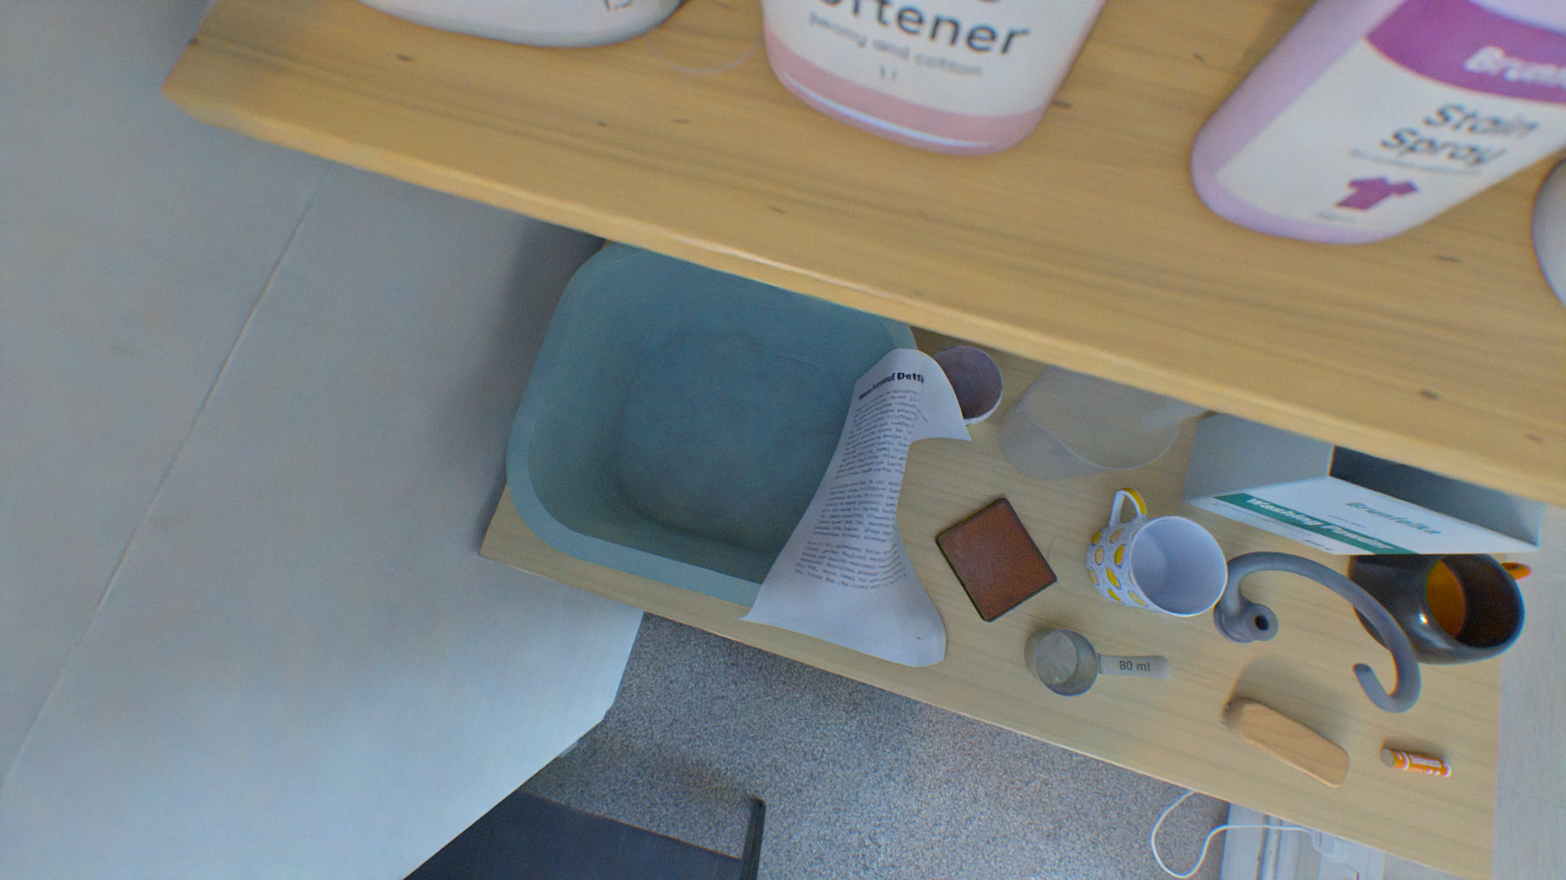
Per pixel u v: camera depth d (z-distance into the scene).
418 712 0.604
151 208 0.271
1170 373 0.216
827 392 0.625
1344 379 0.214
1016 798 1.353
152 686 0.334
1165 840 1.333
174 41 0.262
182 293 0.293
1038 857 1.327
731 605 0.583
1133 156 0.234
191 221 0.288
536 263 0.581
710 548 0.545
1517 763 0.886
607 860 1.129
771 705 1.398
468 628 0.653
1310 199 0.202
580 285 0.516
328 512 0.419
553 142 0.237
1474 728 0.556
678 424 0.618
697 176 0.233
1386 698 0.408
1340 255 0.225
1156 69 0.243
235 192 0.303
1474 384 0.214
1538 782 0.857
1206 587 0.521
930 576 0.588
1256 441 0.522
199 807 0.386
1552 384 0.213
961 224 0.228
